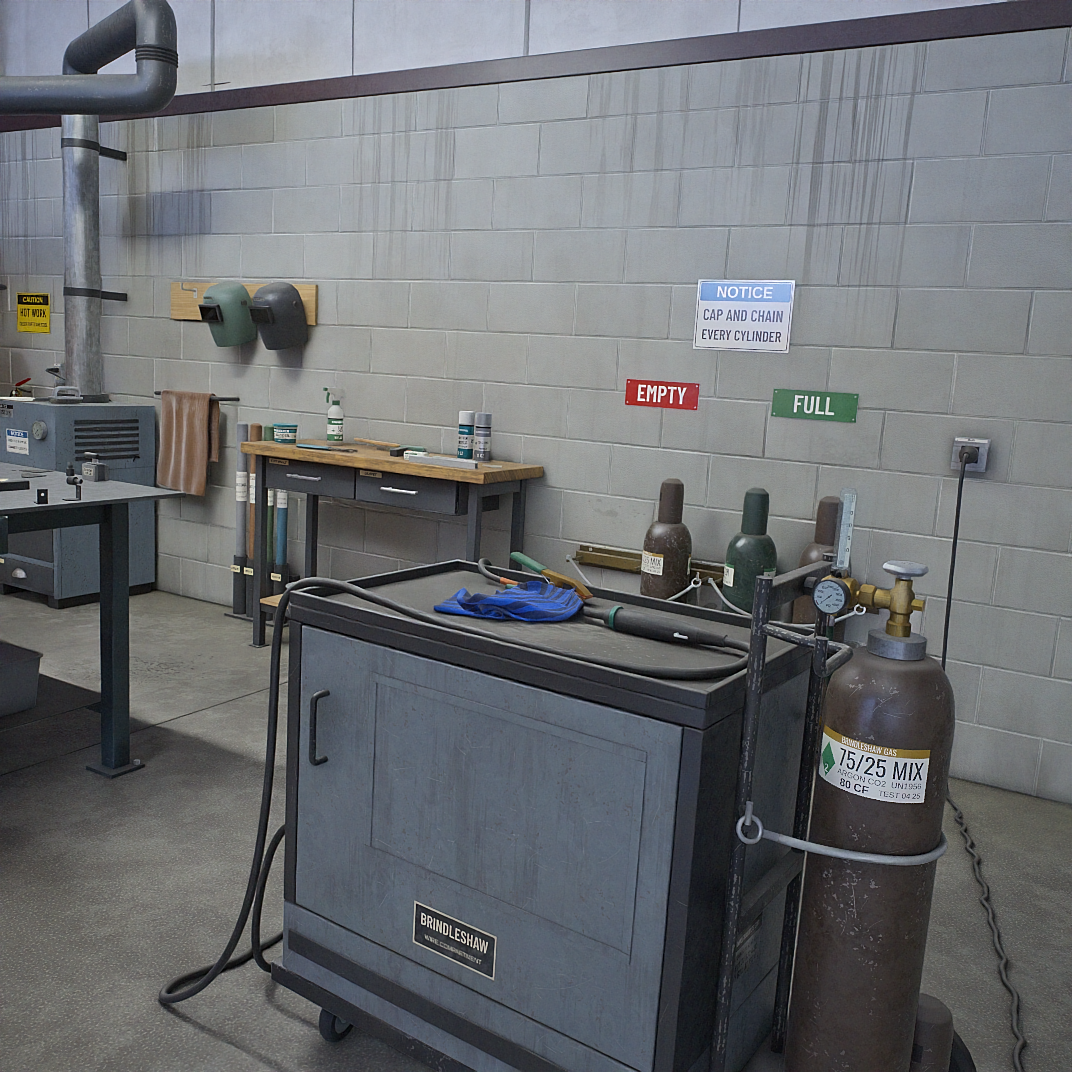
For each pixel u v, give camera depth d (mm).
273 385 4856
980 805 3264
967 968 2334
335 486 4195
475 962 1628
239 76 4984
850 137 3419
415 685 1639
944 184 3290
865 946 1418
